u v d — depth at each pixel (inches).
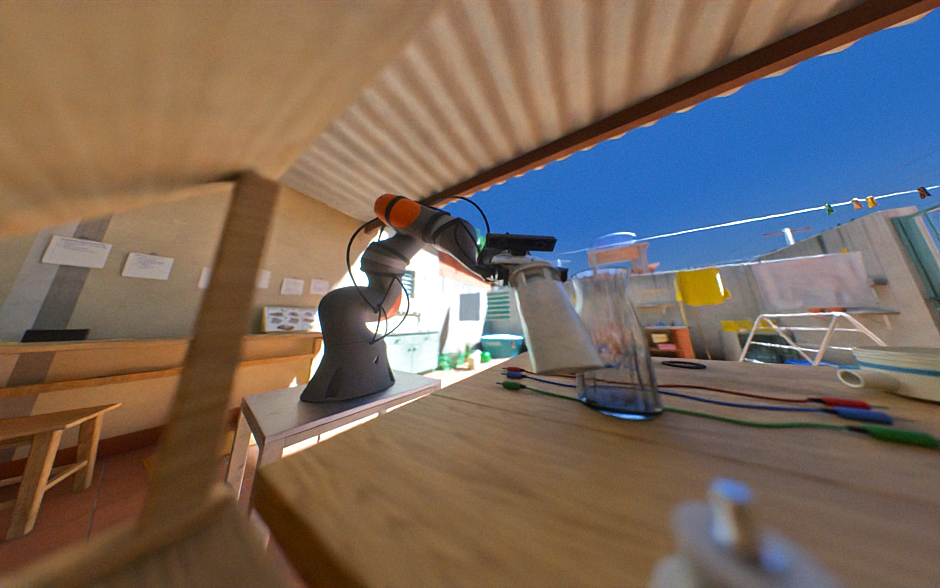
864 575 2.70
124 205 3.54
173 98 2.15
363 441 5.98
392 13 2.40
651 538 3.20
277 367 63.69
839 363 78.29
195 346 3.64
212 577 2.78
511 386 10.43
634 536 3.23
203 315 3.76
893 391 8.80
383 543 3.18
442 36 34.75
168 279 48.95
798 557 2.05
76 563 2.68
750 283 116.64
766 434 6.05
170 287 49.06
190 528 3.40
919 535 3.19
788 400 8.33
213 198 56.39
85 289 40.79
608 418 7.19
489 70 39.56
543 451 5.40
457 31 33.76
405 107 46.10
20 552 23.47
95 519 27.41
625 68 37.86
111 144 2.32
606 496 3.98
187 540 3.27
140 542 3.03
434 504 3.86
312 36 2.21
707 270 82.43
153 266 47.32
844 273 65.95
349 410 17.62
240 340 4.11
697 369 14.18
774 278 73.12
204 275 53.45
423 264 125.47
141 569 2.89
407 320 109.88
